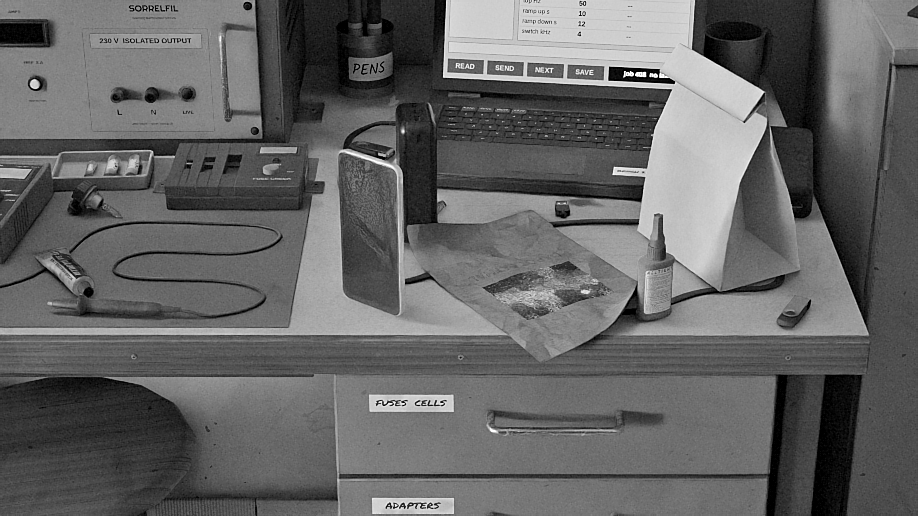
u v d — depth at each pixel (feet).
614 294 6.134
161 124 7.105
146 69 7.002
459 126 7.259
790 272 6.257
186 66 6.995
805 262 6.350
